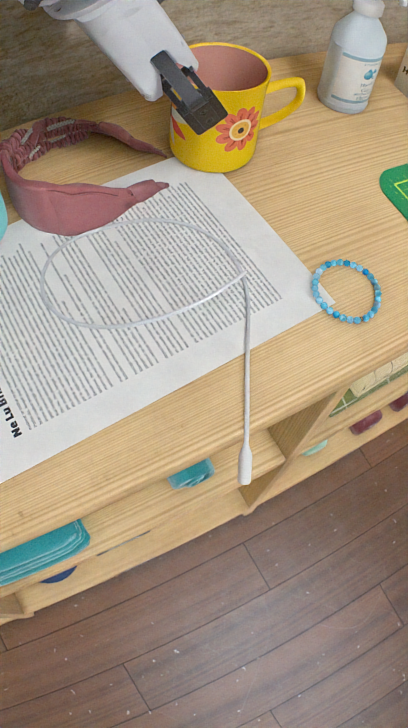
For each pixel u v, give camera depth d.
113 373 0.388
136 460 0.360
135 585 1.043
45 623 0.987
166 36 0.309
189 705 0.927
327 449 1.126
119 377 0.387
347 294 0.435
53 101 0.514
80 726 0.886
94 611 1.009
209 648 0.989
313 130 0.533
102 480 0.352
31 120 0.521
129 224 0.454
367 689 0.953
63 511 0.340
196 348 0.402
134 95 0.543
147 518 0.689
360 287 0.440
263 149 0.511
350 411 0.779
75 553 0.644
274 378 0.395
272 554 1.092
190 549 1.087
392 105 0.574
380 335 0.419
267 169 0.498
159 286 0.426
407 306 0.434
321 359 0.405
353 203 0.485
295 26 0.570
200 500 0.705
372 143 0.533
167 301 0.420
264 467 0.732
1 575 0.579
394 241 0.467
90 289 0.420
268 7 0.527
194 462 0.377
